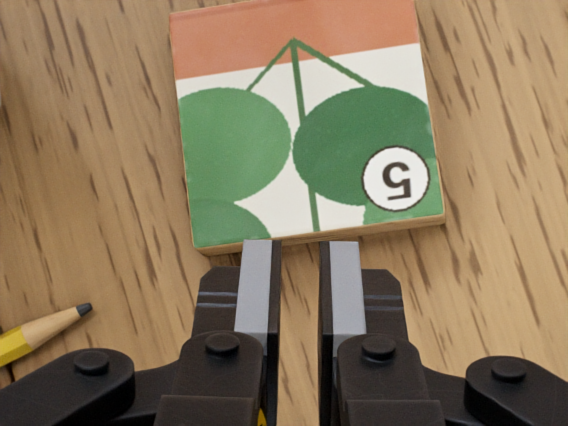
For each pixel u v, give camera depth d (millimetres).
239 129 313
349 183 307
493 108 320
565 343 308
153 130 330
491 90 321
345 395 180
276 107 312
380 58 311
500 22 323
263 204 309
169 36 334
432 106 322
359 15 313
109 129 332
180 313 322
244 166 311
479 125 319
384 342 191
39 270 328
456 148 319
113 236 327
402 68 310
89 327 324
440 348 312
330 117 310
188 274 323
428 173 305
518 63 321
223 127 313
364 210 305
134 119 331
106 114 333
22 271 329
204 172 312
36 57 338
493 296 312
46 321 320
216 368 186
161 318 322
